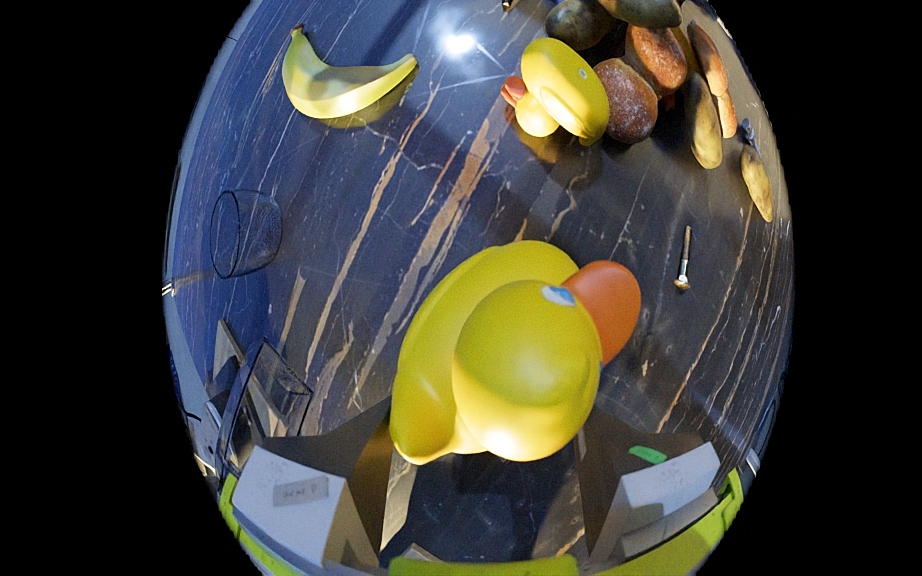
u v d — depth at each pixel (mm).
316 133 331
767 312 302
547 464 347
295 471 72
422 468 359
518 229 325
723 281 309
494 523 360
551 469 347
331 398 360
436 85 317
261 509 54
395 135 325
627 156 309
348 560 64
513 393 75
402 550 378
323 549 52
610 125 276
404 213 332
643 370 328
